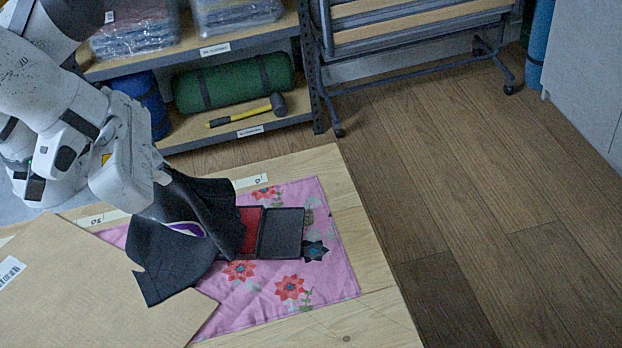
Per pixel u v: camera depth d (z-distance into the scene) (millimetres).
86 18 734
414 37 2221
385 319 867
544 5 2123
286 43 2377
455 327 1663
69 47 759
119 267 985
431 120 2315
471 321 1671
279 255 967
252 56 2378
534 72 2317
